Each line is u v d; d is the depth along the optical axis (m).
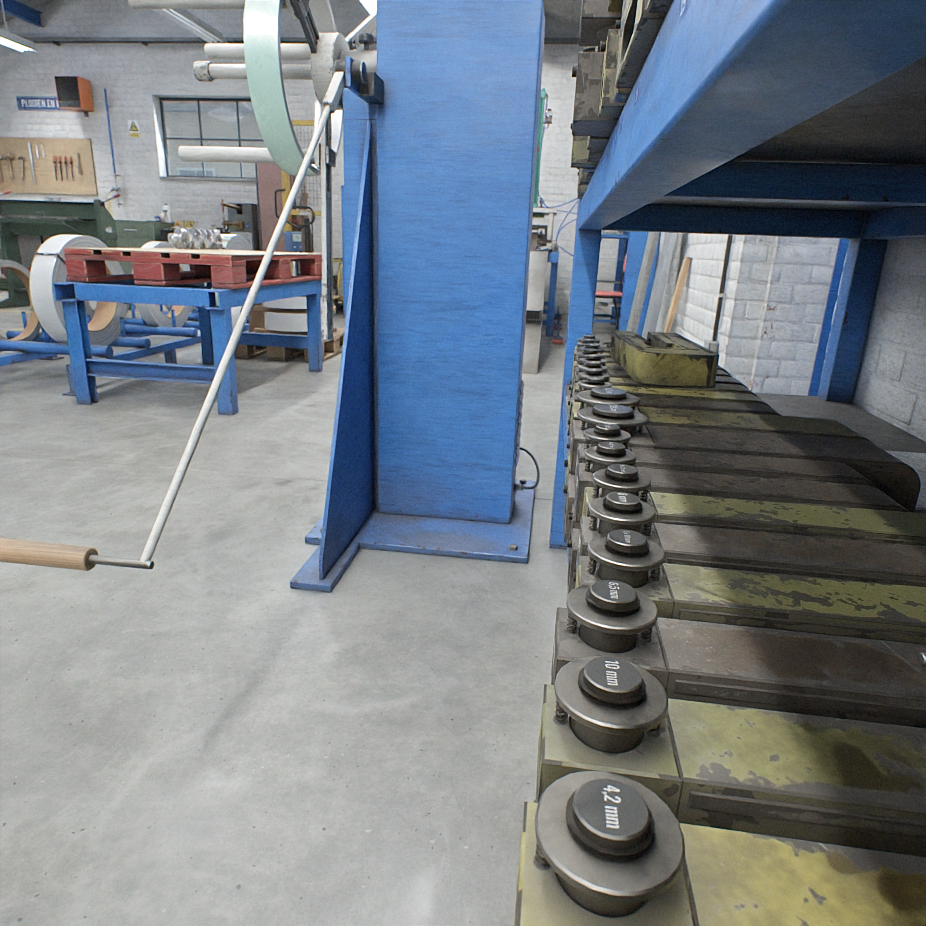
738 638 0.348
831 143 0.645
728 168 0.759
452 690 1.196
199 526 1.834
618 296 5.394
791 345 2.684
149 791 0.953
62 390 3.352
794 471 0.628
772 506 0.537
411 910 0.797
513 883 0.836
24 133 8.738
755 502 0.544
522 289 1.675
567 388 1.599
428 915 0.792
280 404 3.240
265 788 0.966
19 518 1.841
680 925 0.198
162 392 3.393
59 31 8.289
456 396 1.784
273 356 4.400
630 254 4.789
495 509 1.869
